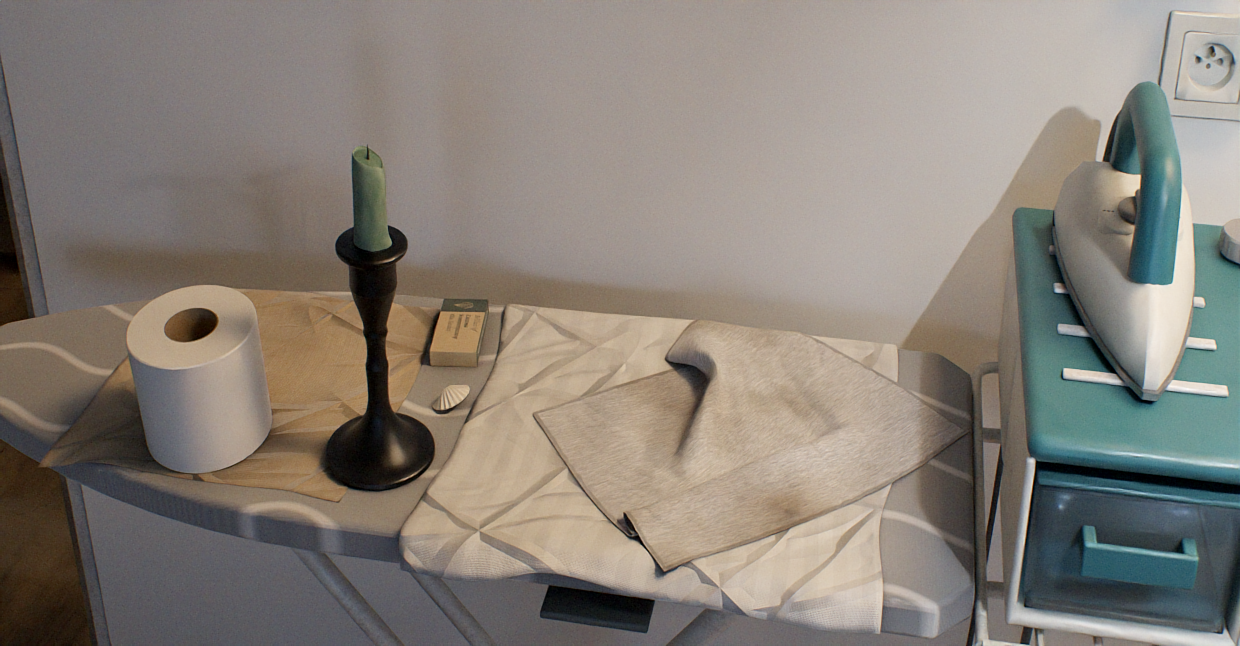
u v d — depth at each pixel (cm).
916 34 136.6
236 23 150.0
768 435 131.1
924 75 138.1
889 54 137.9
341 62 149.4
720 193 147.1
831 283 148.8
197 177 158.5
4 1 154.2
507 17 143.9
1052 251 127.0
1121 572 106.5
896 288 147.6
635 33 142.0
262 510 123.4
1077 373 111.7
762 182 145.8
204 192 159.1
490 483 125.9
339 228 157.6
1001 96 137.4
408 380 138.7
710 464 126.7
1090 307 116.1
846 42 138.2
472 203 153.1
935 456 128.9
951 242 144.4
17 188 163.9
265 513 123.2
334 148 153.7
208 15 150.2
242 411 126.6
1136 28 132.4
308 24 148.4
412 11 145.6
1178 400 109.5
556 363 140.8
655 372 139.5
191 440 125.4
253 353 126.3
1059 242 125.6
